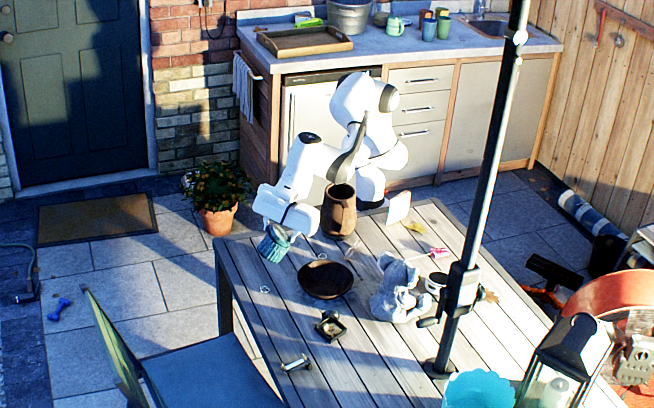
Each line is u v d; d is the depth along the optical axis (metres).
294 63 3.239
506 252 3.583
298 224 1.948
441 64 3.617
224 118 3.966
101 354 2.770
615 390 2.601
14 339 2.779
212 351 2.178
